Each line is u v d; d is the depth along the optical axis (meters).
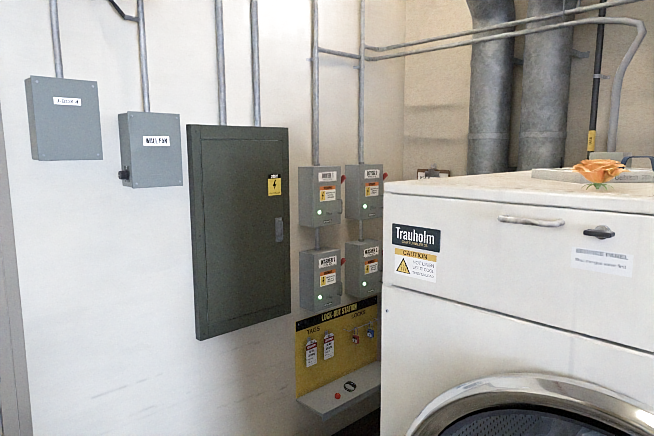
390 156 2.914
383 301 1.063
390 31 2.794
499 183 0.971
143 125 1.743
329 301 2.501
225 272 2.127
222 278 2.120
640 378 0.713
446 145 2.767
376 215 2.695
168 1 1.870
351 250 2.675
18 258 1.609
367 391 2.648
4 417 1.620
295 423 2.587
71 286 1.732
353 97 2.638
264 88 2.222
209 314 2.093
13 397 1.631
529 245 0.812
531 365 0.832
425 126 2.857
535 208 0.798
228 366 2.243
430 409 0.945
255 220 2.211
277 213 2.297
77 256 1.735
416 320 1.002
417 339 1.006
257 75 2.148
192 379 2.117
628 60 1.584
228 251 2.127
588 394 0.732
